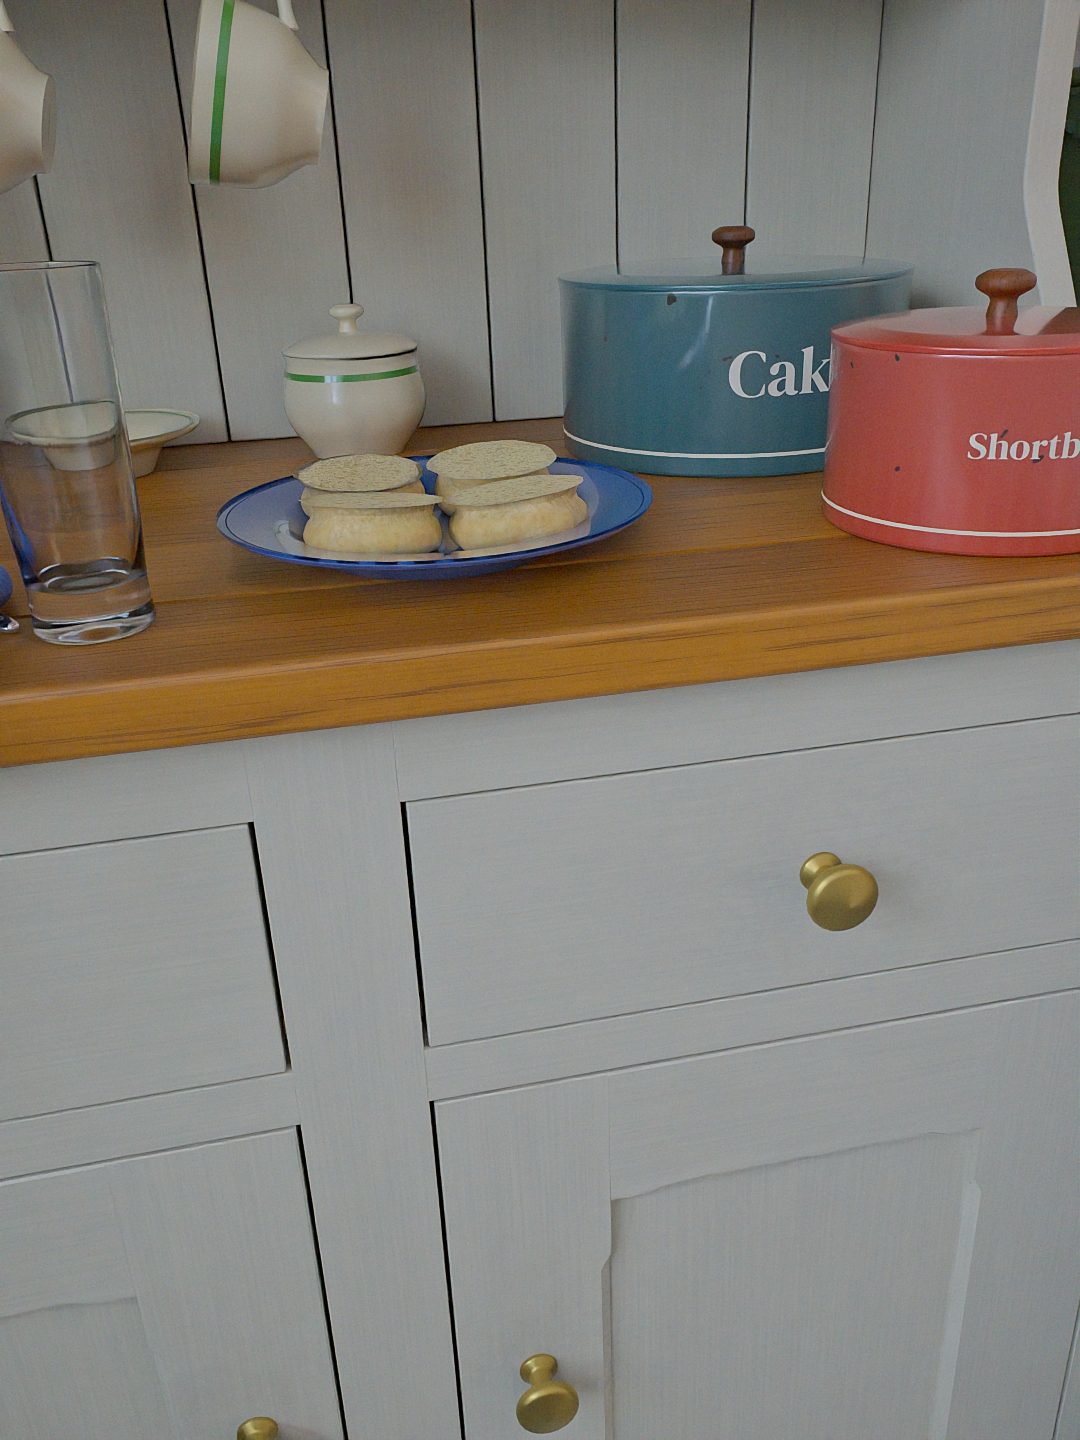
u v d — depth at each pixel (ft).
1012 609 1.635
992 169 2.333
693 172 2.699
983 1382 2.455
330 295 2.641
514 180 2.627
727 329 2.117
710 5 2.573
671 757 1.710
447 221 2.631
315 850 1.649
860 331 1.782
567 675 1.533
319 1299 1.981
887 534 1.786
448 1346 2.089
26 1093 1.706
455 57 2.509
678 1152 2.022
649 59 2.589
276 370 2.679
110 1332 1.952
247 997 1.720
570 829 1.722
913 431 1.704
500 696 1.525
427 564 1.575
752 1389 2.356
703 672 1.573
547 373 2.808
